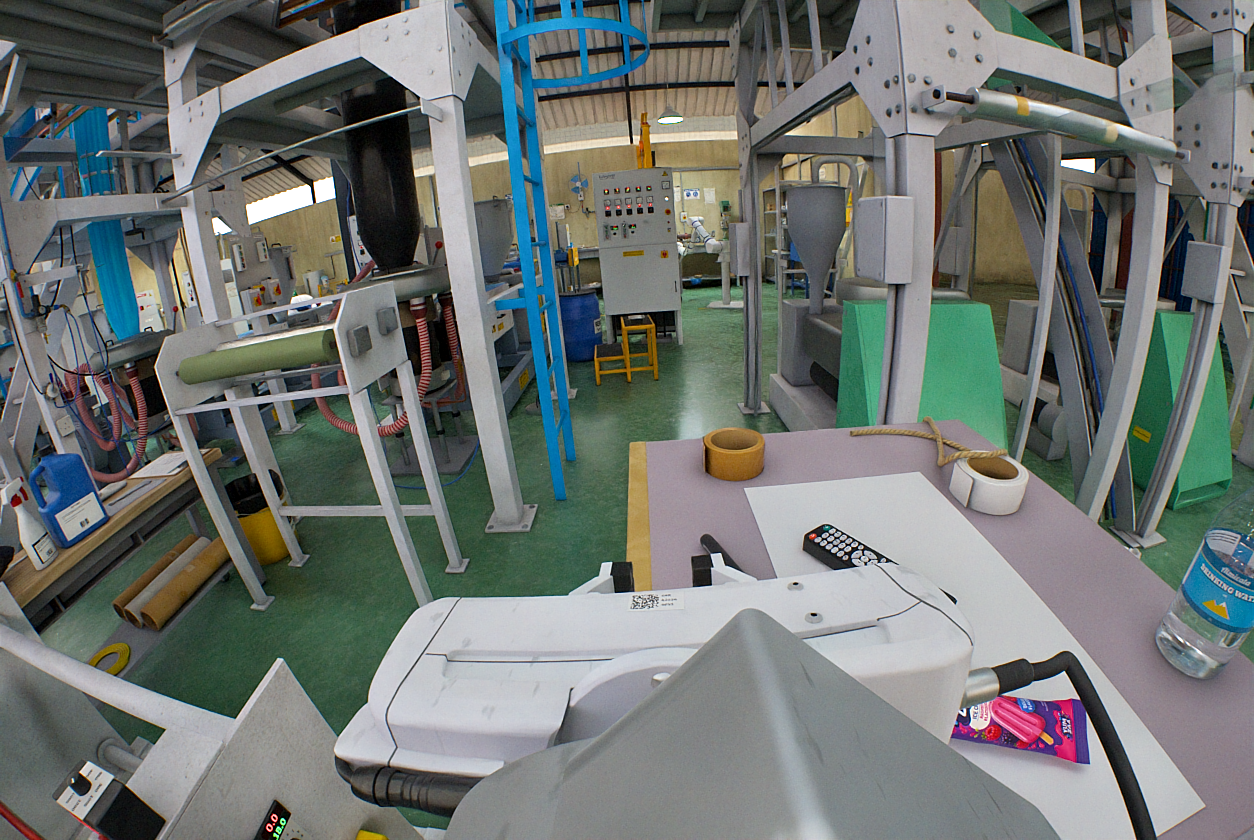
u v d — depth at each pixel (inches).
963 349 57.82
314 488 97.28
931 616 4.78
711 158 325.78
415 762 4.35
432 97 53.49
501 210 144.72
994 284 335.40
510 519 78.89
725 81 279.30
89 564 35.33
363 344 46.30
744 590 6.54
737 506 25.75
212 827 12.08
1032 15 56.29
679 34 236.88
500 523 79.22
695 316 239.47
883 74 34.26
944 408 57.59
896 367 42.80
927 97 31.32
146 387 93.57
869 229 38.99
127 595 45.54
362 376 47.47
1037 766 9.45
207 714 17.84
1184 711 8.50
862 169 190.18
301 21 70.62
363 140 75.28
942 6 28.25
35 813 18.24
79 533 34.49
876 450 29.83
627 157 328.33
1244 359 55.33
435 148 56.57
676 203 340.59
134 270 273.99
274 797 16.09
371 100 72.69
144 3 41.99
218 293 66.31
